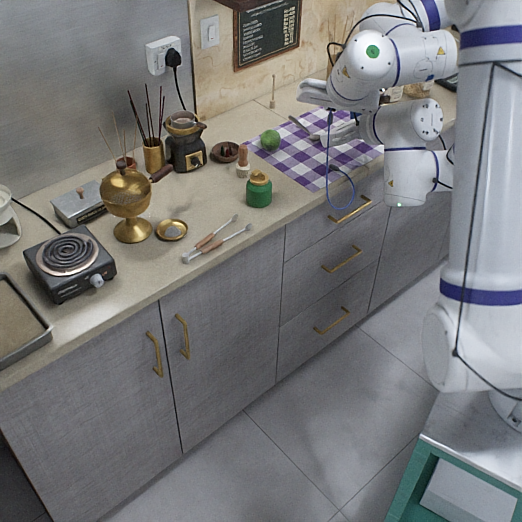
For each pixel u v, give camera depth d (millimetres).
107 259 1252
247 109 1817
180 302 1387
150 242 1380
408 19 1261
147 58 1513
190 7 1515
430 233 2240
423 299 2466
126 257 1343
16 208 1465
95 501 1629
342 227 1731
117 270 1313
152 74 1558
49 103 1404
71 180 1549
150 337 1351
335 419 2058
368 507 1838
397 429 2033
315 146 1673
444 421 1166
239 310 1591
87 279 1236
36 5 1259
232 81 1757
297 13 1774
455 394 1211
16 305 1208
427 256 2356
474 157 936
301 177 1567
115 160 1474
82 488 1545
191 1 1507
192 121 1505
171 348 1468
